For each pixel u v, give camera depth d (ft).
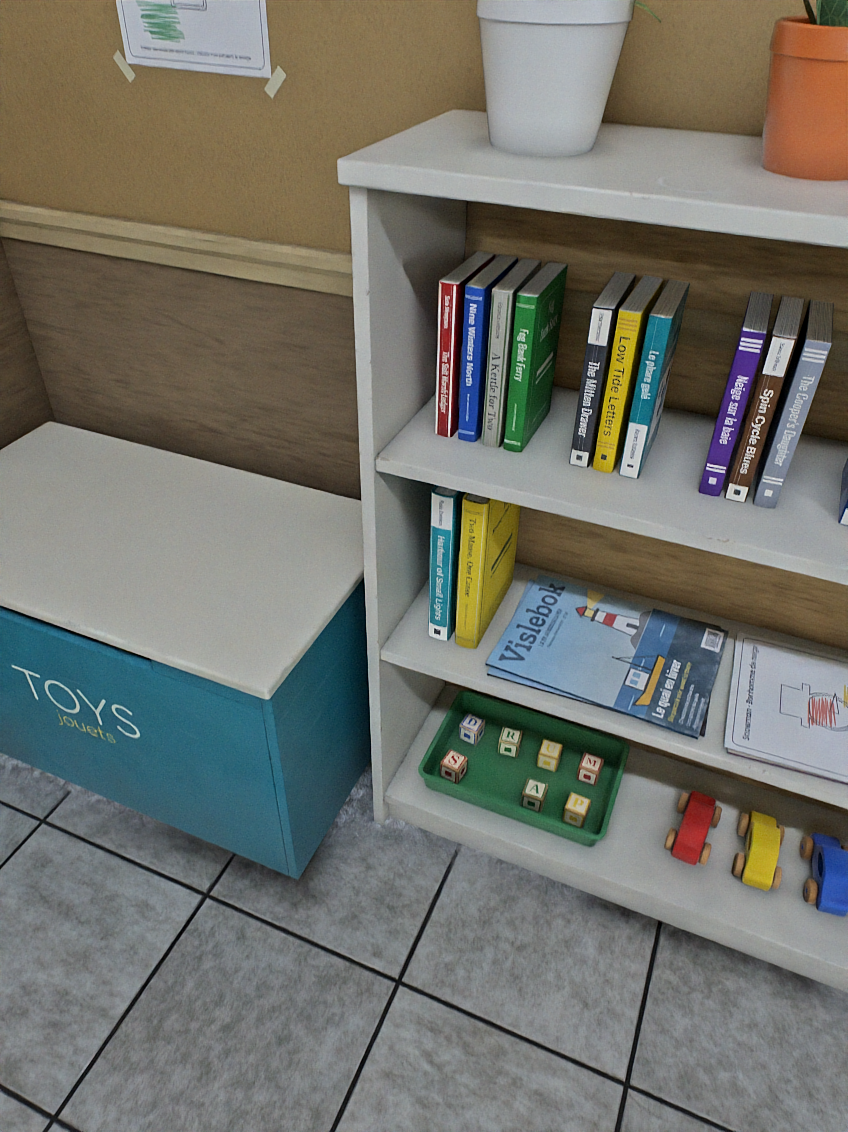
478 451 3.004
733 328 3.000
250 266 3.708
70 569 3.679
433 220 2.901
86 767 4.255
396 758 4.277
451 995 3.690
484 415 2.964
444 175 2.237
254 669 3.201
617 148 2.491
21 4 3.460
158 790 4.069
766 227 1.997
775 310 2.931
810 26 2.002
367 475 3.010
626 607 3.772
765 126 2.247
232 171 3.512
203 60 3.277
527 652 3.529
